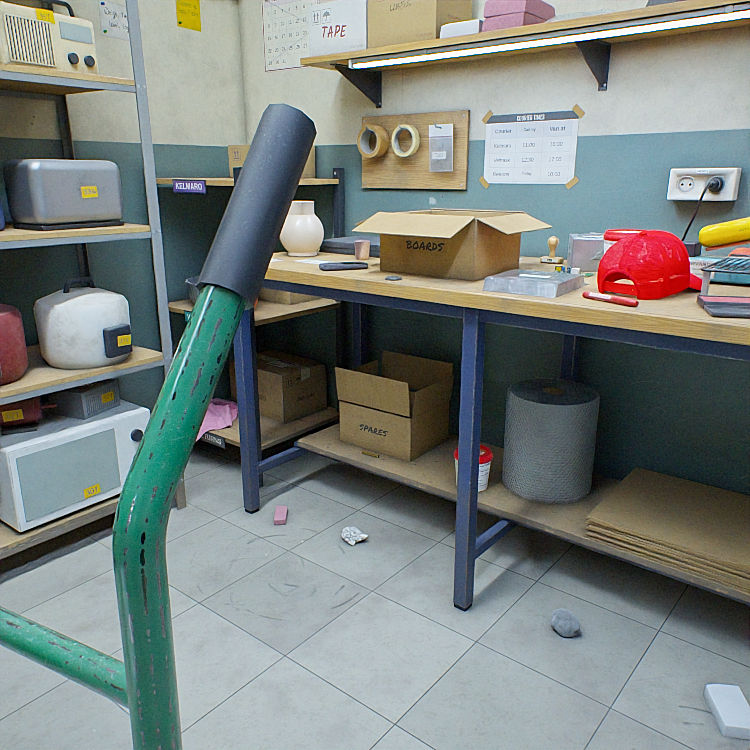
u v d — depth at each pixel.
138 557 0.322
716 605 1.829
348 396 2.307
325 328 2.786
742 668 1.605
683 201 1.834
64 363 1.994
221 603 1.832
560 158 2.014
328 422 2.724
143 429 2.179
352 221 2.567
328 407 2.852
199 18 2.559
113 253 2.458
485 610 1.800
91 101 2.303
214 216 2.767
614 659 1.627
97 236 1.932
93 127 2.323
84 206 1.936
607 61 1.872
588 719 1.452
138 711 0.347
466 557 1.744
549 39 1.694
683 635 1.712
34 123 2.177
